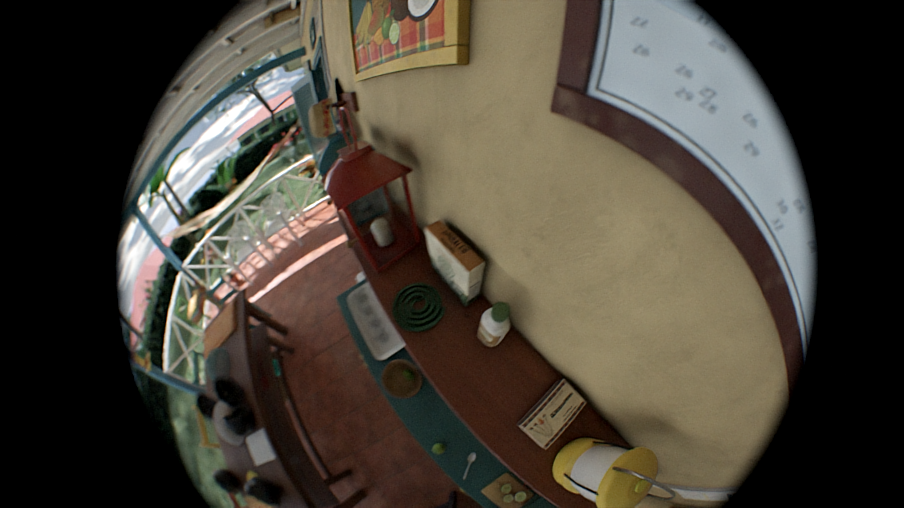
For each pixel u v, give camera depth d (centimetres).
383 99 29.5
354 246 48.3
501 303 26.6
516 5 5.7
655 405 14.3
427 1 7.9
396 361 76.0
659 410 13.7
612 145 9.5
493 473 52.7
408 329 35.9
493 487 47.8
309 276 202.8
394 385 73.2
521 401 29.3
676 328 10.5
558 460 20.9
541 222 19.2
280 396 88.1
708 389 7.1
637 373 16.1
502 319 25.7
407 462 106.1
